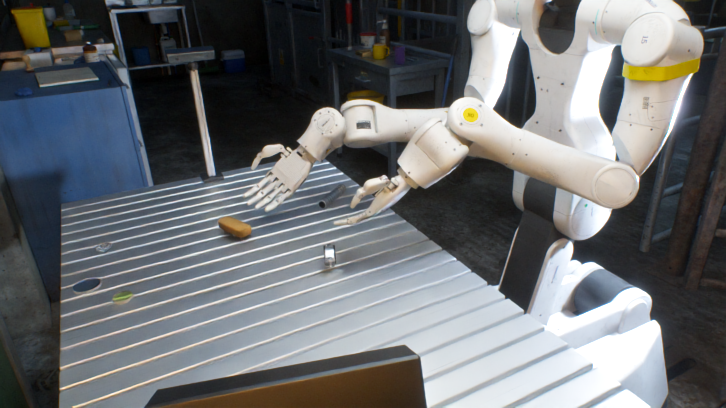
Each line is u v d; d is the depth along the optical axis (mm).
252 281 1065
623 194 975
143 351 884
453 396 779
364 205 1373
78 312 992
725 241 2668
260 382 233
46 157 2101
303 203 1393
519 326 918
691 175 2186
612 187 975
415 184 1018
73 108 2085
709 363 1899
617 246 2648
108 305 1004
